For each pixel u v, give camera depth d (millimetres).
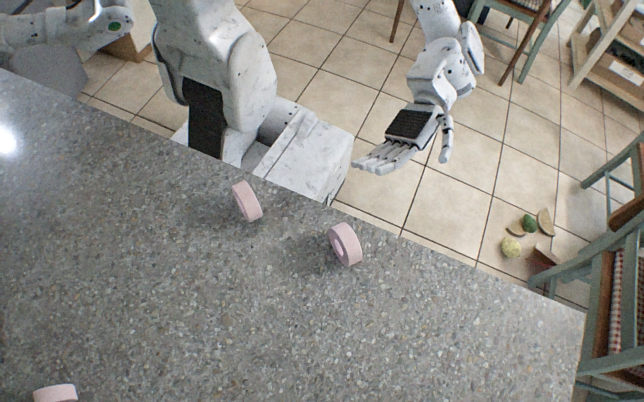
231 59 613
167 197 653
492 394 524
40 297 542
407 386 528
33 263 568
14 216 607
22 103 744
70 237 600
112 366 506
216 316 561
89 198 639
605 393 961
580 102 1916
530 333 574
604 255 949
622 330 726
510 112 1800
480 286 612
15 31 593
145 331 539
